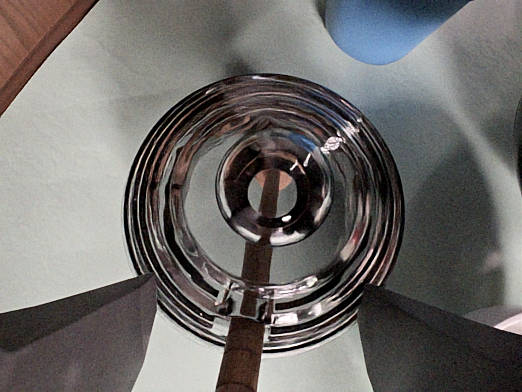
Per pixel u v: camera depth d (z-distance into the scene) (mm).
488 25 223
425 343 67
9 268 214
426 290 208
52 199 217
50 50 227
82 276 213
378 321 86
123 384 80
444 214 212
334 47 222
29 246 215
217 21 225
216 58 222
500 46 221
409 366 71
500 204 212
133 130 219
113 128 219
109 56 224
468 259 208
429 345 65
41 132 221
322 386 205
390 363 79
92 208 216
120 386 78
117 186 217
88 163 218
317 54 222
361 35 187
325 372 206
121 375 79
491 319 146
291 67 221
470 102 218
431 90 219
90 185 217
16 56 218
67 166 219
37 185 218
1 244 215
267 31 224
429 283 208
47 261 214
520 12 224
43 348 53
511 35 222
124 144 219
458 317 70
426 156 215
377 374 84
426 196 213
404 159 216
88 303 71
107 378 73
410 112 218
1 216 217
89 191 217
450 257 209
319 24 224
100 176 218
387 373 80
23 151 220
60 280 213
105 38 225
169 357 208
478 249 209
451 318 69
